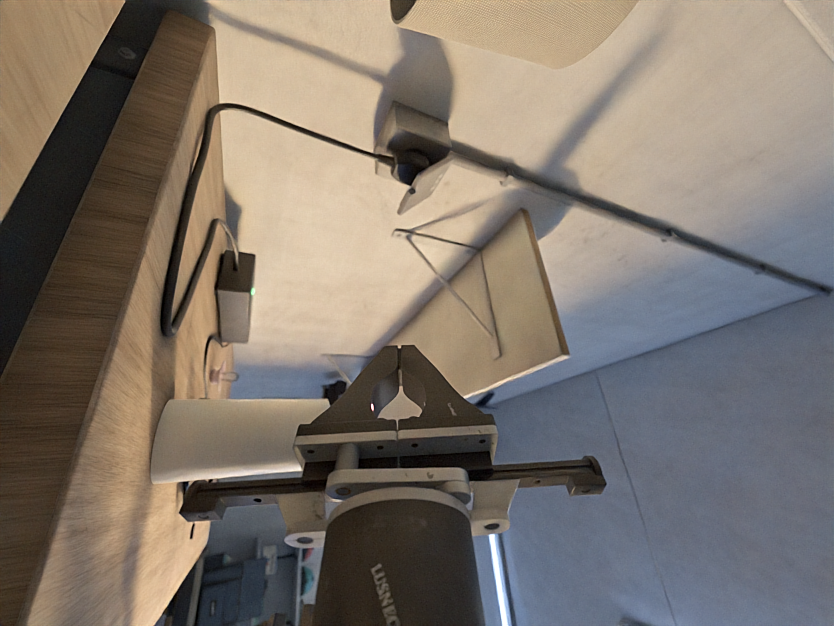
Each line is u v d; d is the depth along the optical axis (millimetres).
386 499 114
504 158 521
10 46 95
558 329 524
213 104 362
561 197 586
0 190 98
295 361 1289
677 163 565
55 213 236
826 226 786
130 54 306
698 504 1410
